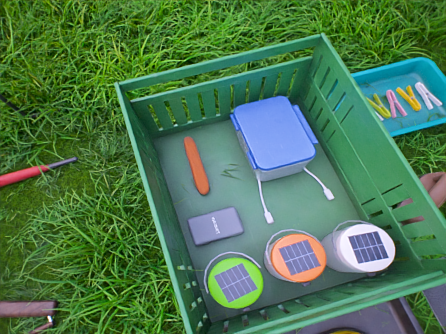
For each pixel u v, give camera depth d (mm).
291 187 635
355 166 554
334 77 517
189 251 594
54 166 663
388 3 769
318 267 460
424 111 692
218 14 784
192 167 638
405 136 672
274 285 567
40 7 780
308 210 616
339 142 581
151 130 650
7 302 566
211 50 743
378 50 744
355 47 723
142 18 792
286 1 772
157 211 414
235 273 460
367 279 538
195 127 689
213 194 634
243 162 658
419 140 657
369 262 460
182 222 615
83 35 782
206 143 677
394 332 536
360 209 592
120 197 591
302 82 633
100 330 525
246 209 621
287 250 470
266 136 576
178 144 678
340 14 763
